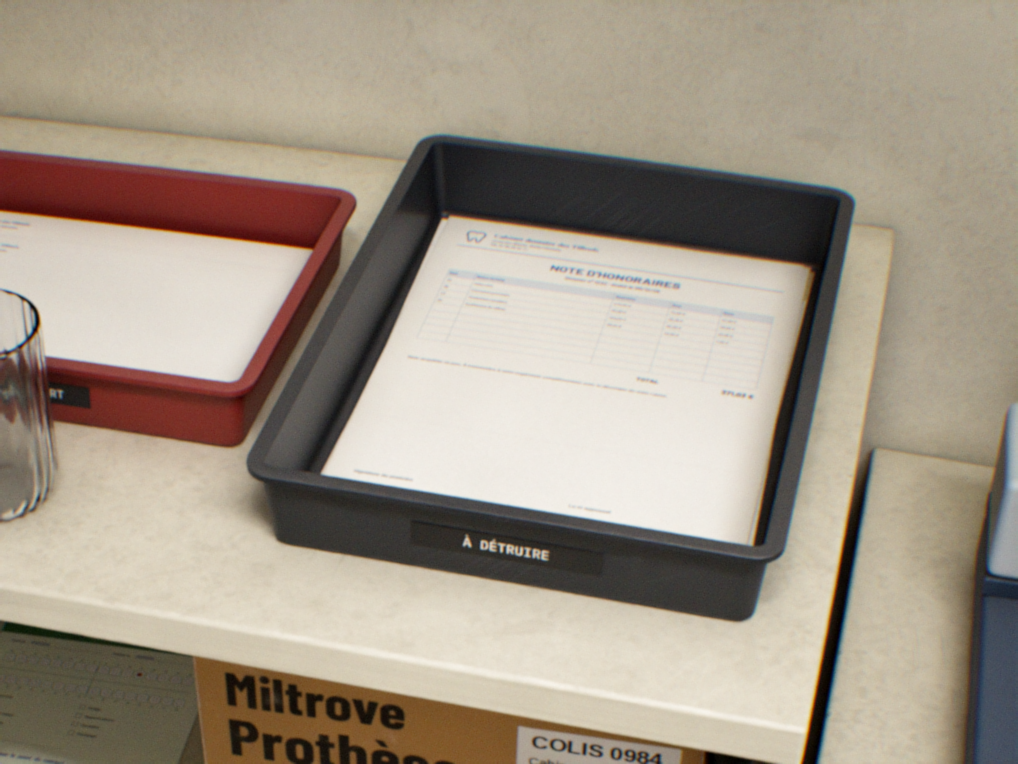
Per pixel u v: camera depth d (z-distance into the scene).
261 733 1.175
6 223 1.211
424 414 1.074
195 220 1.196
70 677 1.349
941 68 1.129
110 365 1.048
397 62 1.232
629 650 0.950
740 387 1.084
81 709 1.327
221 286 1.150
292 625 0.969
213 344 1.109
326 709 1.150
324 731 1.162
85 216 1.216
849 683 1.157
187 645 0.987
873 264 1.176
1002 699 1.087
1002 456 1.134
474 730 1.131
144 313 1.134
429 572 0.993
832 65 1.149
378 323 1.130
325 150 1.289
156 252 1.181
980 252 1.199
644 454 1.045
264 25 1.240
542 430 1.061
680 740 0.935
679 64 1.178
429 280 1.165
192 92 1.288
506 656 0.949
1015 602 1.142
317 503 0.981
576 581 0.969
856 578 1.221
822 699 1.472
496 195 1.202
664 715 0.927
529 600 0.976
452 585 0.986
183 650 0.991
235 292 1.145
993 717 1.078
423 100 1.244
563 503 1.019
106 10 1.264
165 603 0.984
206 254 1.177
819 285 1.153
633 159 1.170
